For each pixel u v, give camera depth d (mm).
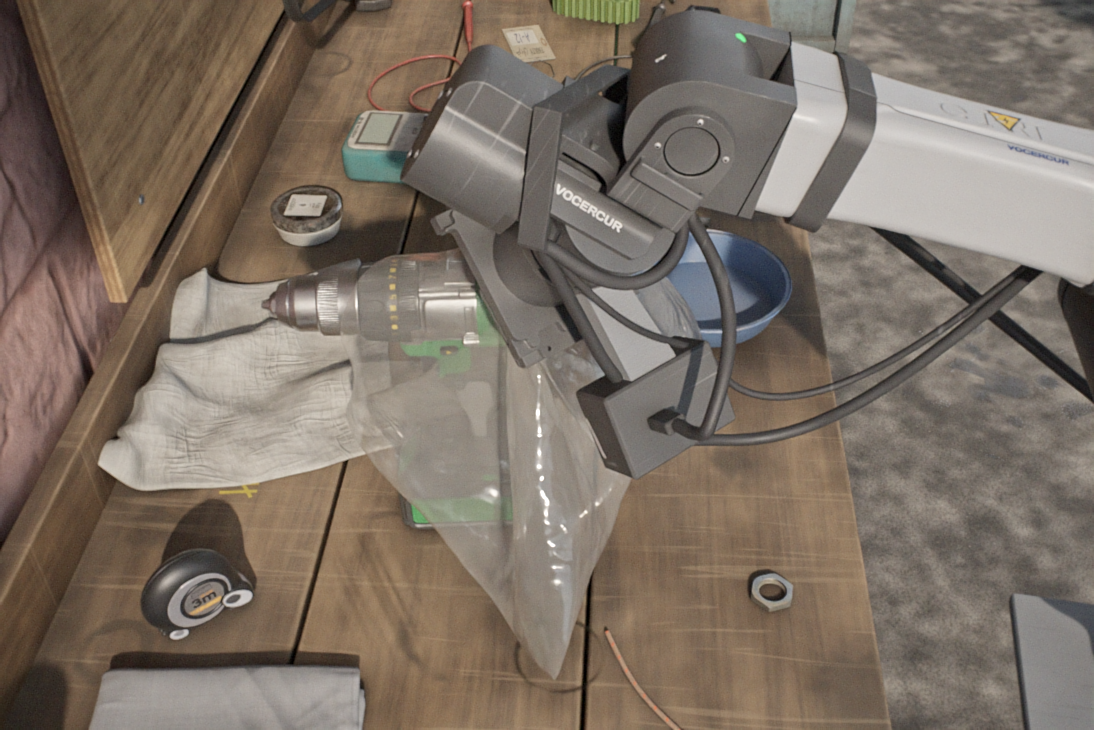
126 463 938
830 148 500
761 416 1009
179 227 1108
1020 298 2552
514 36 1548
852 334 2470
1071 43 3437
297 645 852
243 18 1201
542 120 514
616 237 545
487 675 819
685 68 493
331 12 1605
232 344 1041
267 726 781
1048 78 3280
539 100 526
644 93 495
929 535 2060
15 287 867
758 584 868
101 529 924
